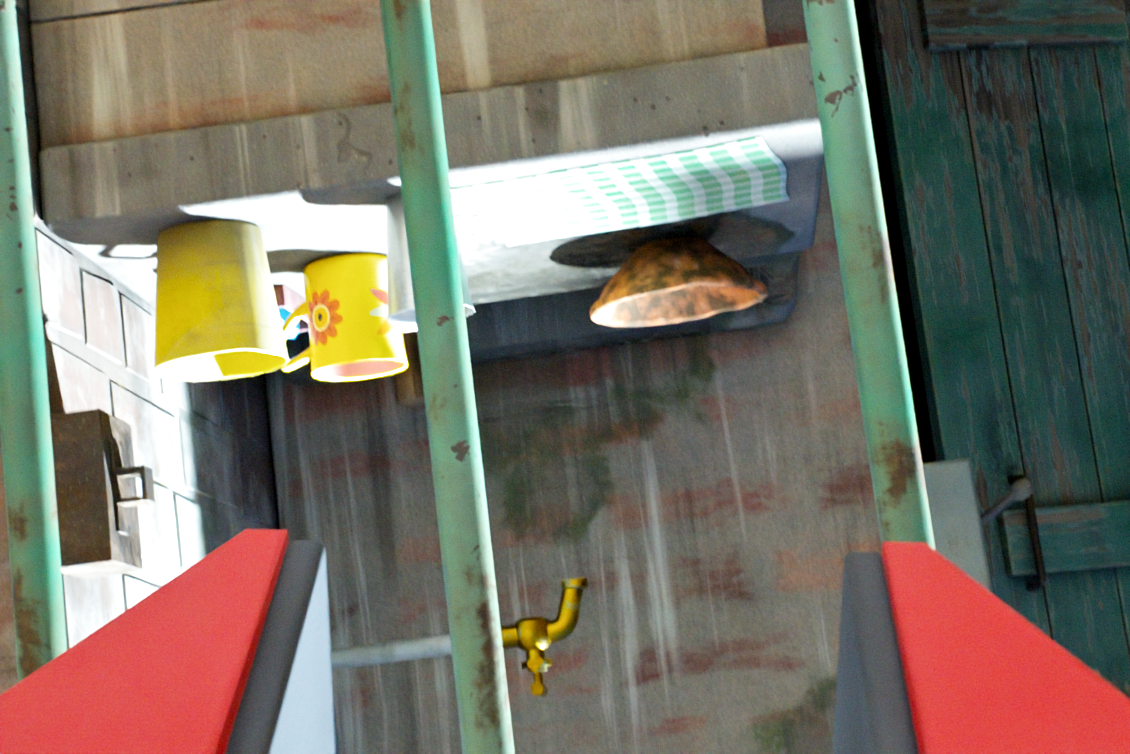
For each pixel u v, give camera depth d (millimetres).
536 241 2030
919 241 3200
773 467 2552
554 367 2594
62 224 1798
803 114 1762
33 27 1843
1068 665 107
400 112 539
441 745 2528
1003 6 3291
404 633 2554
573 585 2343
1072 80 3321
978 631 110
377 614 2560
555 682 2530
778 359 2573
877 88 3464
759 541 2539
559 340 2550
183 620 110
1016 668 106
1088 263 3264
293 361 2026
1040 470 3173
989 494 3145
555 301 2554
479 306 2560
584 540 2555
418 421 2596
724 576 2535
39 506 530
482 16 1814
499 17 1812
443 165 539
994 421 3171
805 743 2496
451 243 535
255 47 1825
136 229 1828
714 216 2017
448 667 2543
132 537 1764
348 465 2593
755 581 2531
